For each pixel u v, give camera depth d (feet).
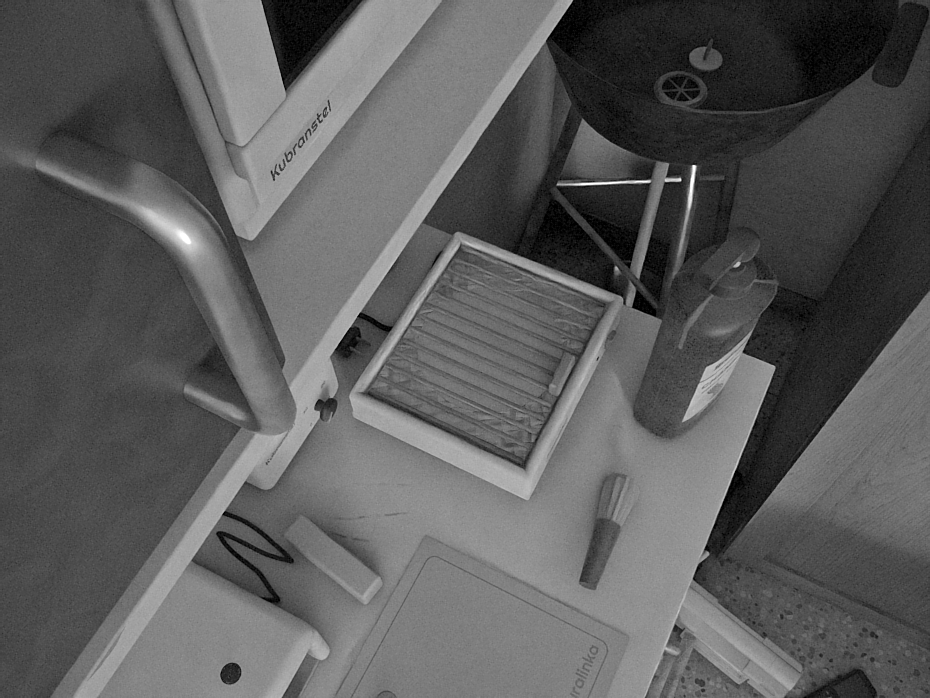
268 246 1.379
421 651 2.456
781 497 4.138
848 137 4.696
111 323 0.724
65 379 0.700
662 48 3.800
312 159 1.414
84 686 1.061
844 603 4.747
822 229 5.306
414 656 2.450
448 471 2.730
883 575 4.333
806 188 5.112
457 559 2.584
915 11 3.077
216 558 2.608
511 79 1.590
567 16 3.610
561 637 2.467
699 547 2.594
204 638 2.207
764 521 4.420
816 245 5.435
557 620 2.490
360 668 2.437
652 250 6.201
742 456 5.551
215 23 0.996
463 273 2.919
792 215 5.332
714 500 2.665
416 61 1.579
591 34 3.752
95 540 0.833
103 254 0.681
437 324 2.810
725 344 2.279
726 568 5.198
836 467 3.703
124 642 1.109
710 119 2.936
